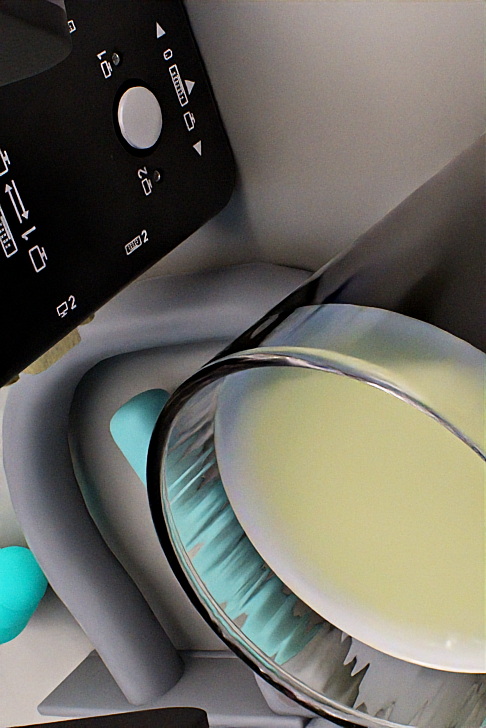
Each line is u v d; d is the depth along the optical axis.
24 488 0.400
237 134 0.326
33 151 0.277
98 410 0.404
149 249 0.305
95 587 0.413
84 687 0.446
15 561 0.436
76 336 0.299
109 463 0.414
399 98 0.298
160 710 0.074
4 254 0.272
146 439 0.364
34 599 0.439
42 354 0.282
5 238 0.272
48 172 0.280
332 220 0.325
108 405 0.400
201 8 0.313
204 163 0.320
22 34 0.069
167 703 0.415
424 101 0.296
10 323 0.273
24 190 0.275
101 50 0.292
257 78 0.315
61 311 0.284
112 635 0.415
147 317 0.339
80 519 0.414
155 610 0.440
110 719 0.075
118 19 0.296
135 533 0.425
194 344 0.369
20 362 0.276
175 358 0.376
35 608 0.450
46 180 0.280
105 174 0.293
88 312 0.291
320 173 0.320
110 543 0.434
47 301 0.281
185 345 0.371
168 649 0.426
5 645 0.499
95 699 0.435
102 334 0.350
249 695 0.400
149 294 0.341
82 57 0.287
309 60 0.305
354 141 0.310
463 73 0.287
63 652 0.481
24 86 0.274
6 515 0.456
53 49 0.072
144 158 0.303
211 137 0.322
